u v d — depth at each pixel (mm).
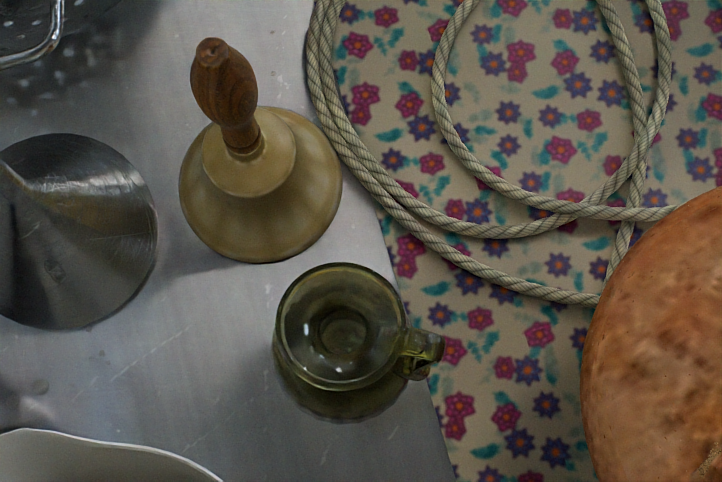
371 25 601
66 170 541
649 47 597
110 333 572
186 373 567
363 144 582
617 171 574
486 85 594
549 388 562
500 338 567
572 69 595
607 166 584
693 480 443
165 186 587
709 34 598
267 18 605
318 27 595
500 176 584
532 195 572
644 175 577
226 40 602
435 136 588
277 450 560
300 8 606
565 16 601
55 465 422
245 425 562
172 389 566
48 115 595
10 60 488
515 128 589
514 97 592
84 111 595
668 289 466
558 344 566
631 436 457
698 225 477
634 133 584
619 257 568
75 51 602
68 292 551
